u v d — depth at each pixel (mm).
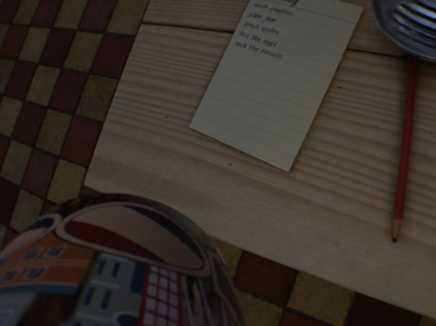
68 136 1632
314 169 371
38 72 1794
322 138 373
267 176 388
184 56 455
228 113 413
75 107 1646
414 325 1002
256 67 410
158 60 469
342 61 378
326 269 350
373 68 365
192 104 438
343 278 342
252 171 395
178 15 470
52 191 1613
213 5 452
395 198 331
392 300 322
